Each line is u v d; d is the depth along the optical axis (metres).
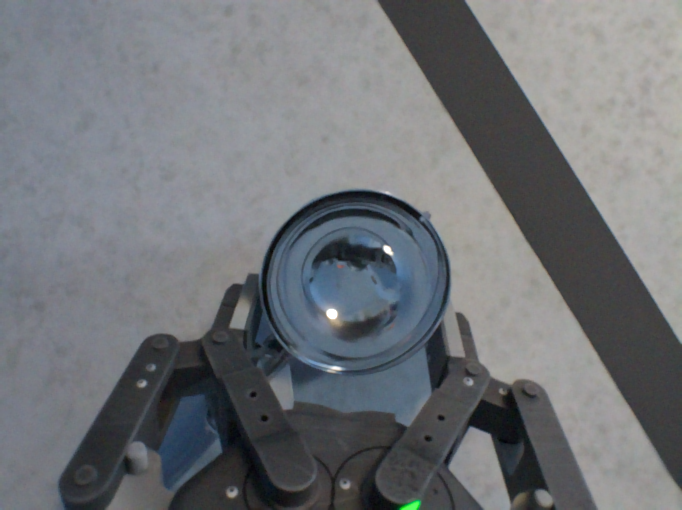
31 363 0.230
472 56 0.223
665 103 0.218
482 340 0.220
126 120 0.231
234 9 0.230
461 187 0.222
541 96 0.221
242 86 0.229
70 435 0.228
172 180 0.229
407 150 0.224
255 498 0.124
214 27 0.230
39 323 0.231
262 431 0.134
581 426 0.217
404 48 0.225
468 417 0.153
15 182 0.233
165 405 0.167
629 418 0.216
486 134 0.222
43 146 0.233
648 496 0.214
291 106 0.227
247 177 0.227
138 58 0.232
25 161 0.233
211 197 0.228
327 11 0.227
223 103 0.229
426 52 0.224
